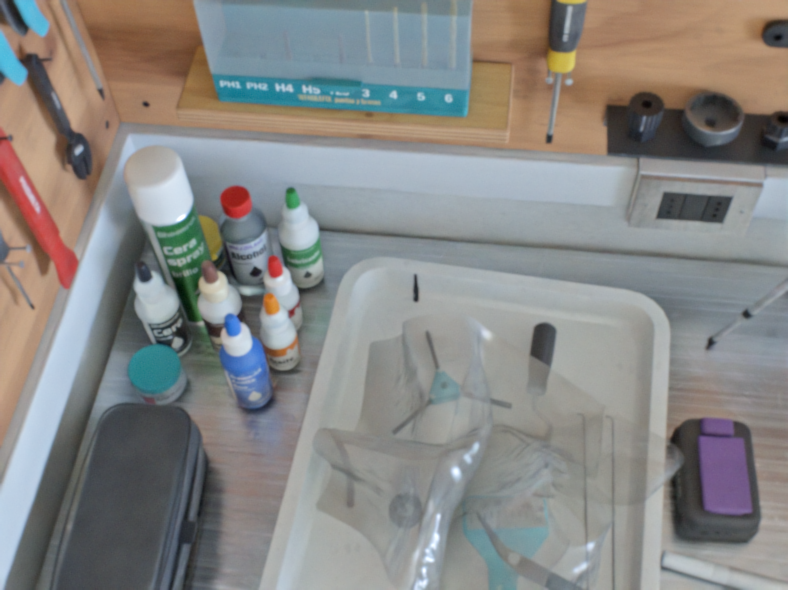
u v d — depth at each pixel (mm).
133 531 866
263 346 1031
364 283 1091
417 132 870
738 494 907
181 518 899
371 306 1095
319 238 1068
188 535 892
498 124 860
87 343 1044
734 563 926
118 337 1089
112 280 1099
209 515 971
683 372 1039
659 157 892
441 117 867
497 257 1130
